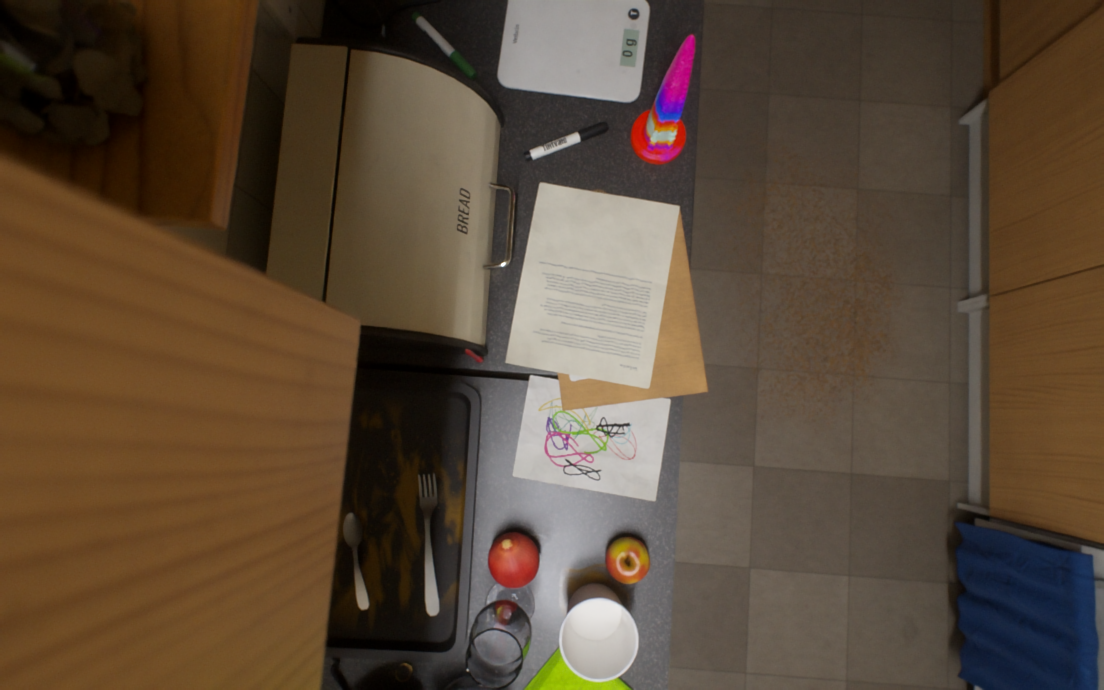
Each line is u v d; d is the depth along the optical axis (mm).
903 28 1848
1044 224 1428
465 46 871
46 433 113
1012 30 1633
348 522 792
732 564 1677
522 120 859
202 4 333
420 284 690
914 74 1832
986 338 1672
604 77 847
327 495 253
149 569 145
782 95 1824
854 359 1739
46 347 112
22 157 323
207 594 170
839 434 1716
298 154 667
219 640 178
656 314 825
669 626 786
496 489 804
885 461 1708
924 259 1771
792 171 1799
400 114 689
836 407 1724
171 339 147
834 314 1753
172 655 156
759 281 1763
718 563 1677
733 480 1701
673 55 870
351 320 266
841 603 1666
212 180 322
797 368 1736
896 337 1745
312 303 225
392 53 690
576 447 809
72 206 115
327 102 673
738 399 1726
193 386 157
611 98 844
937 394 1729
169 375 147
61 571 119
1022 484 1437
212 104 327
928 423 1720
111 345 128
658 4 879
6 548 107
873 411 1723
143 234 135
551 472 805
